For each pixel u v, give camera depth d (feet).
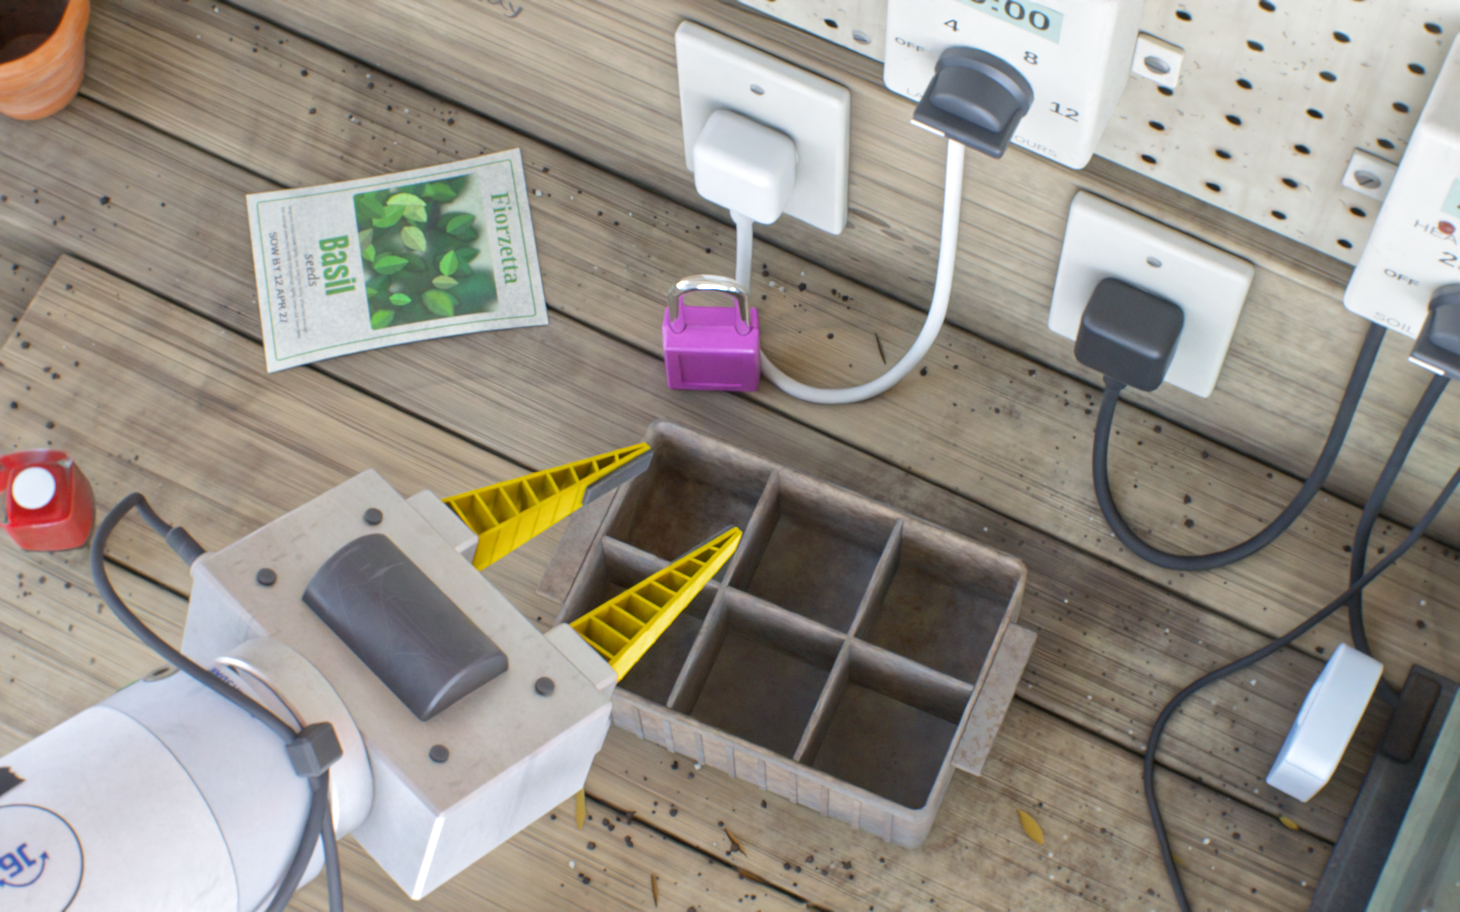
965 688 3.418
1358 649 3.582
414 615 2.801
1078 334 3.391
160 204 3.880
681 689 3.435
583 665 2.926
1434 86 2.669
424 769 2.743
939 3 2.863
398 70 3.938
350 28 3.886
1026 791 3.552
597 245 3.844
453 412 3.757
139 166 3.903
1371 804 3.524
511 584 3.667
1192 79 3.025
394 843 2.792
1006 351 3.776
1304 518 3.679
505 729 2.802
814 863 3.523
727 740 3.400
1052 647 3.621
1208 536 3.672
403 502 2.968
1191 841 3.524
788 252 3.840
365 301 3.807
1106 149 3.254
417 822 2.743
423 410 3.760
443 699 2.778
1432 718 3.563
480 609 2.897
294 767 2.666
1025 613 3.639
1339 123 2.961
